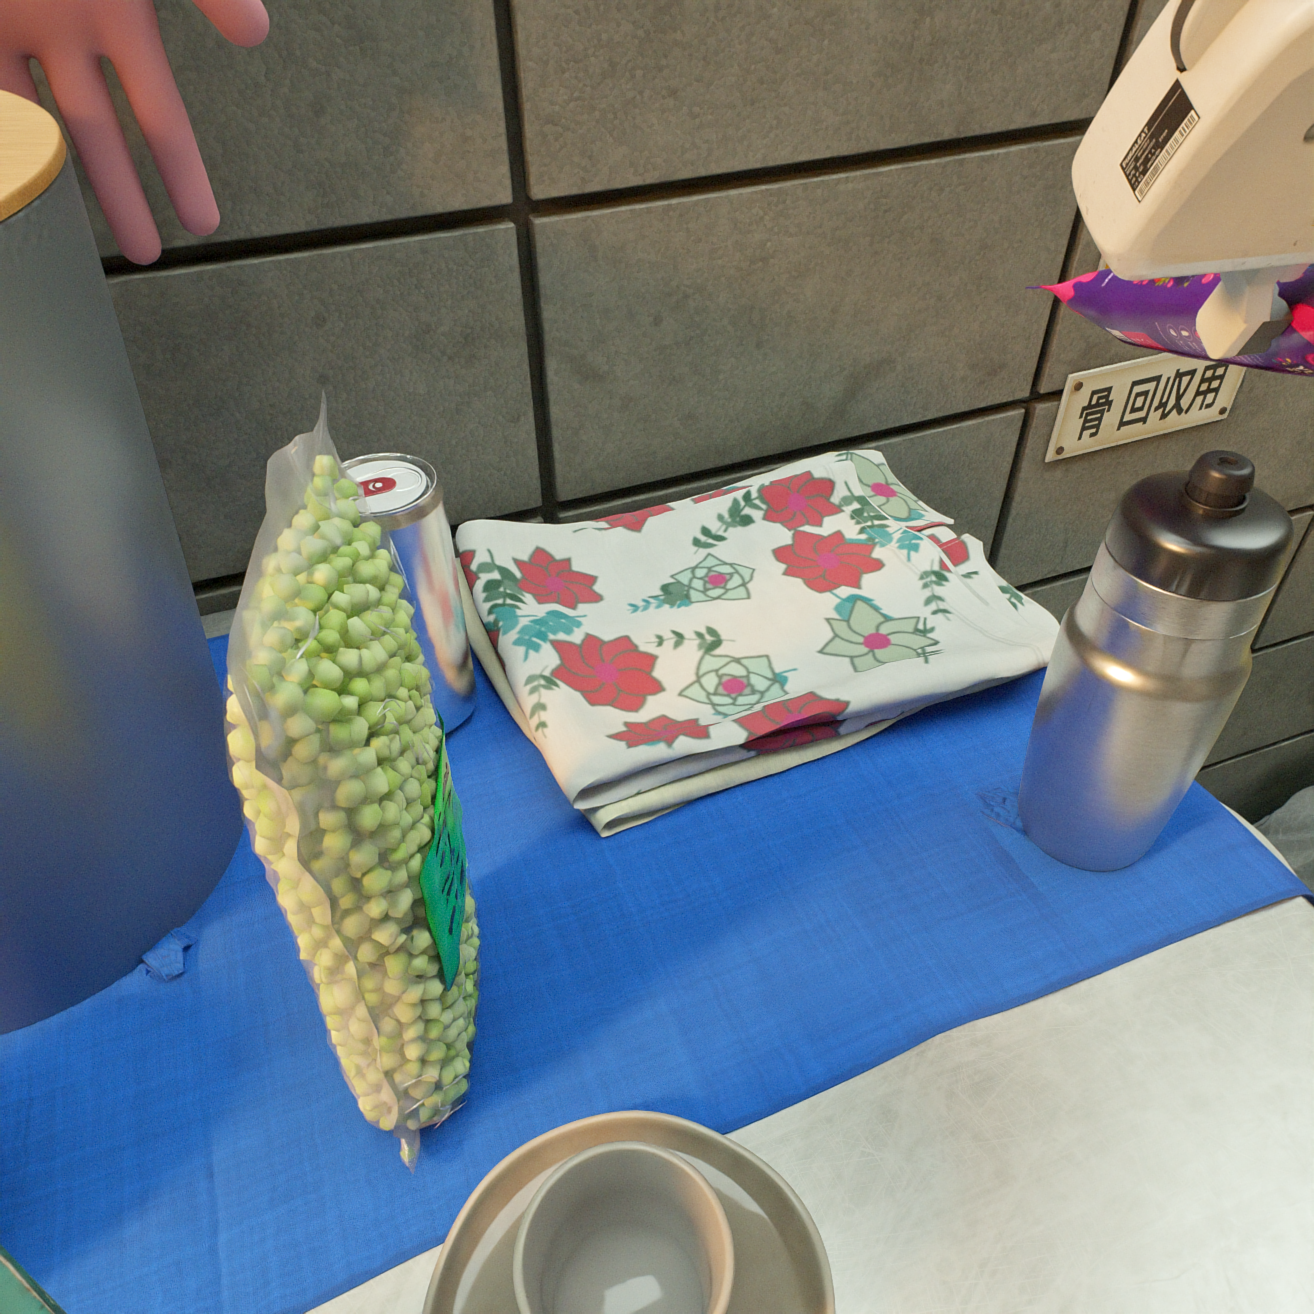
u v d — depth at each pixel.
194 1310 0.365
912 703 0.556
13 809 0.376
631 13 0.557
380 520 0.469
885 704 0.537
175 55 0.497
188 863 0.468
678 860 0.504
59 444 0.339
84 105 0.441
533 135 0.575
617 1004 0.448
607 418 0.702
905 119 0.651
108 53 0.435
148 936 0.461
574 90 0.569
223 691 0.596
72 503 0.350
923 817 0.522
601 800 0.506
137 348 0.568
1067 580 1.003
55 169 0.331
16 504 0.329
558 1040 0.436
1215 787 1.396
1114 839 0.475
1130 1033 0.438
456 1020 0.392
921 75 0.638
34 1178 0.399
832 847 0.509
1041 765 0.478
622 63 0.570
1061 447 0.875
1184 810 0.522
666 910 0.483
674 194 0.635
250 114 0.521
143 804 0.427
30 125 0.355
